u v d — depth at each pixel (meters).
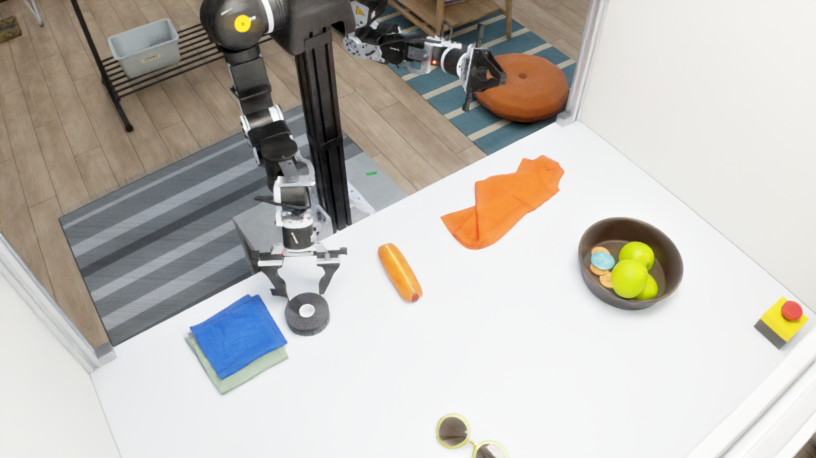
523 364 1.095
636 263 1.091
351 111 2.702
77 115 2.707
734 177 1.197
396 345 1.120
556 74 2.666
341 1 1.112
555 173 1.389
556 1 3.337
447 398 1.053
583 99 1.474
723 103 1.141
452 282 1.211
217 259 2.167
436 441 1.003
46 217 2.303
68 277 2.117
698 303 1.176
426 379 1.077
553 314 1.163
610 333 1.135
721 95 1.137
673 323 1.148
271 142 1.090
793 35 0.953
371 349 1.115
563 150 1.458
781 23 0.962
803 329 1.133
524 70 2.693
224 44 1.031
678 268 1.169
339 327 1.144
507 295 1.191
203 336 1.112
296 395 1.055
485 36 3.085
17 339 0.751
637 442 0.997
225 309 1.162
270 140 1.094
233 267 2.144
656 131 1.326
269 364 1.079
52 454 0.659
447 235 1.288
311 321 1.124
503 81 1.132
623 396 1.052
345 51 3.004
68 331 0.975
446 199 1.354
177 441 0.997
